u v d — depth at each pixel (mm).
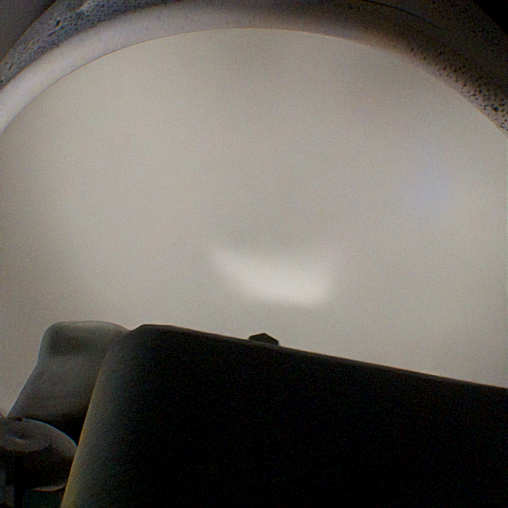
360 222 257
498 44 188
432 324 255
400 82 237
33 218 243
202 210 259
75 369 134
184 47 236
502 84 175
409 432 55
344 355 264
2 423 116
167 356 58
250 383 57
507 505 50
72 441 118
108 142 247
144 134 248
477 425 58
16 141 229
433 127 241
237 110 246
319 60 238
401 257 258
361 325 263
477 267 247
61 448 115
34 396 127
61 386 130
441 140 242
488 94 172
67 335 143
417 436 55
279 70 240
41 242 246
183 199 257
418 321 257
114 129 246
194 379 56
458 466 53
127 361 57
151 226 259
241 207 258
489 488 51
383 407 58
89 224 254
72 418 123
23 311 240
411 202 252
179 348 59
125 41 172
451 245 251
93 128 243
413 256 256
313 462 50
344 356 264
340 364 62
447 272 253
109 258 258
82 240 254
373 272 261
